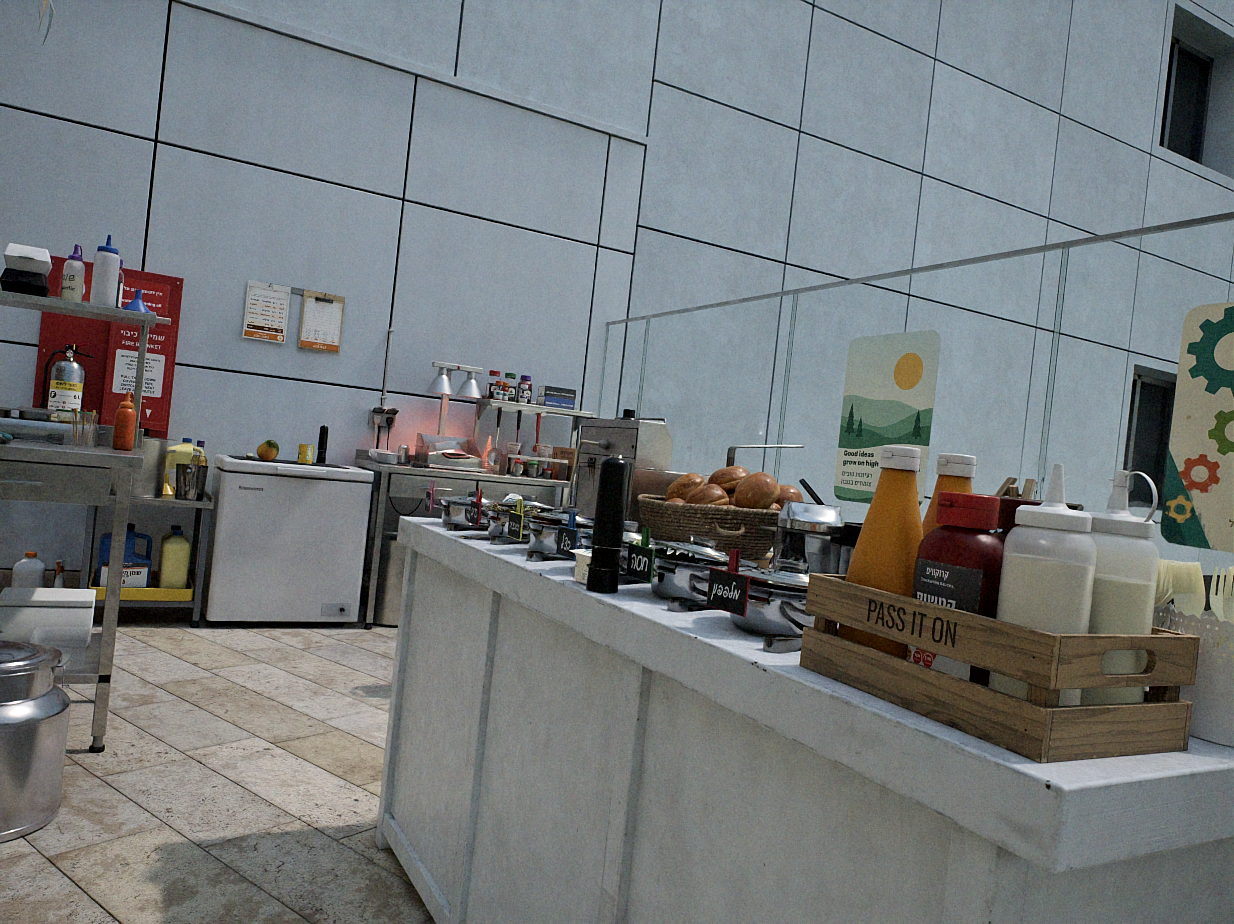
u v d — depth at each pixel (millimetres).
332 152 5107
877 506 959
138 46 4618
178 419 4809
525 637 1621
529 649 1601
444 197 5434
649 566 1337
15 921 1773
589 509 2378
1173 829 743
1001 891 731
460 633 1920
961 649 802
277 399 5044
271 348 5013
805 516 1457
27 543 4514
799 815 955
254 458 4663
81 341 4559
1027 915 778
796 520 1458
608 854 1261
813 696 913
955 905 754
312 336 5093
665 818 1176
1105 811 696
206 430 4878
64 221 4509
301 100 5011
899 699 862
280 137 4970
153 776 2544
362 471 4669
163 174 4707
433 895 1874
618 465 1378
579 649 1432
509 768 1631
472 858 1746
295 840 2246
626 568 1532
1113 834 703
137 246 4669
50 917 1800
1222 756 805
